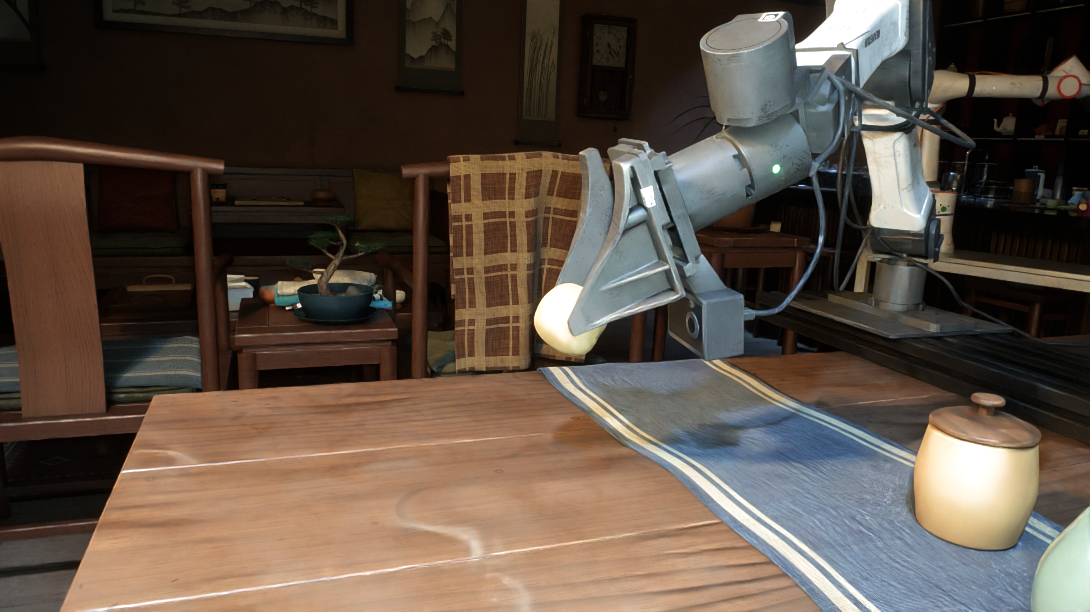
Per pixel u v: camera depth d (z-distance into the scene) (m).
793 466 0.598
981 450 0.462
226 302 1.977
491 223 1.670
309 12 4.149
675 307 0.576
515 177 1.669
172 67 3.983
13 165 1.358
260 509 0.493
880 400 0.778
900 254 0.953
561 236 1.742
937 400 0.784
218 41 4.033
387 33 4.321
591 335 0.523
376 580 0.419
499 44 4.553
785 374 0.858
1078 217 2.539
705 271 0.543
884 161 0.835
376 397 0.722
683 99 5.046
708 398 0.759
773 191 0.533
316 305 1.644
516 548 0.459
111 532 0.454
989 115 5.456
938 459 0.481
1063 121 5.023
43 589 1.612
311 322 1.688
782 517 0.510
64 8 3.760
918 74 0.720
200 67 4.029
